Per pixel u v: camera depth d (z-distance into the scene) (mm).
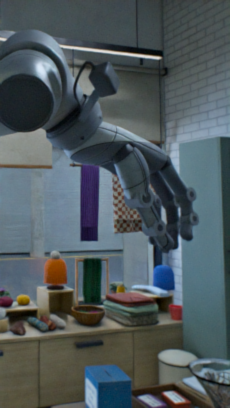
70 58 3802
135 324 3117
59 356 2918
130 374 3066
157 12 4116
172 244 481
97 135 456
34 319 3100
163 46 4107
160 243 482
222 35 3396
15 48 411
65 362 2928
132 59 3993
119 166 468
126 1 4021
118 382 950
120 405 947
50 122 443
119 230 3530
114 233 3503
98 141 457
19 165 3544
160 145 3698
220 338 2761
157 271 3717
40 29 3737
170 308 3292
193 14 3723
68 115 448
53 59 413
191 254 3040
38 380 2862
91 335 2999
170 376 2812
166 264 3936
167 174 503
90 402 987
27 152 3583
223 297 2748
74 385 2934
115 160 472
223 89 3373
